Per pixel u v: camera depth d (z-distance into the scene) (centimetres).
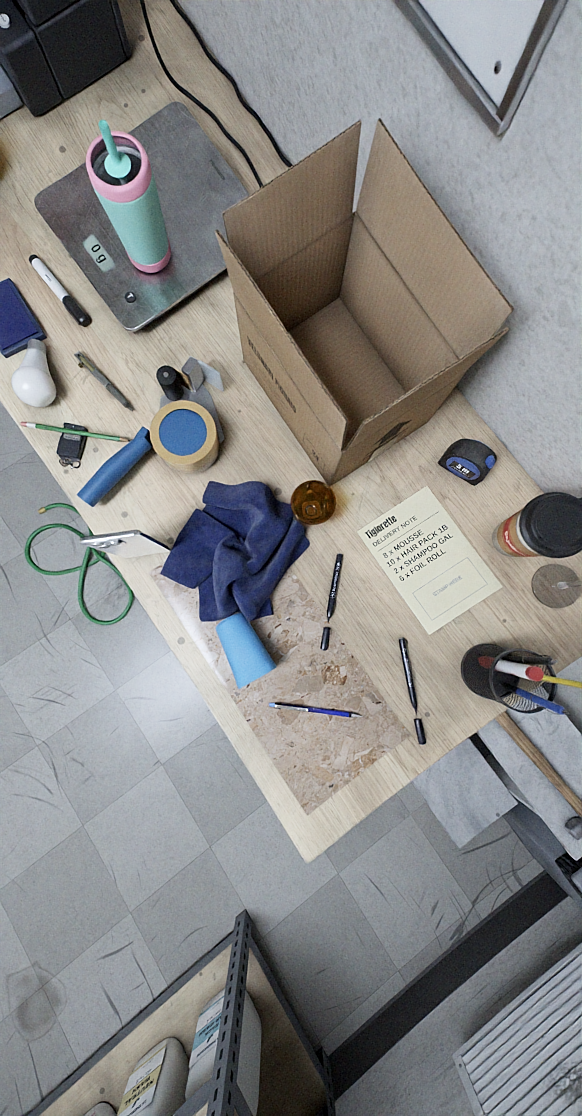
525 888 147.3
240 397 74.9
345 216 61.2
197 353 76.0
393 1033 136.5
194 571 69.0
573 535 59.2
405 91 54.9
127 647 158.5
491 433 73.5
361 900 147.6
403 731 67.5
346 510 72.2
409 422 65.2
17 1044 144.5
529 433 67.7
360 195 59.3
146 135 77.4
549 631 69.4
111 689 156.8
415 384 70.4
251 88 79.0
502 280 57.0
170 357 75.9
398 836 149.8
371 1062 134.1
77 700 156.5
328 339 75.5
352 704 68.1
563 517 59.5
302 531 68.9
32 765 154.0
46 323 76.8
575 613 69.7
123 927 147.6
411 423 66.7
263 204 52.9
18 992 146.1
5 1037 144.8
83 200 76.1
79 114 81.3
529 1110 99.6
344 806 66.5
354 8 55.2
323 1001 144.5
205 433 68.5
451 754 129.0
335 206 59.0
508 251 54.3
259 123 80.5
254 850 149.7
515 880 148.1
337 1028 143.7
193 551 70.9
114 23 77.7
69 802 152.4
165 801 151.9
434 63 50.5
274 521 67.6
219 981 136.4
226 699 68.6
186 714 155.3
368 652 69.2
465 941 145.1
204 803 151.7
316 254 63.8
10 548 163.6
